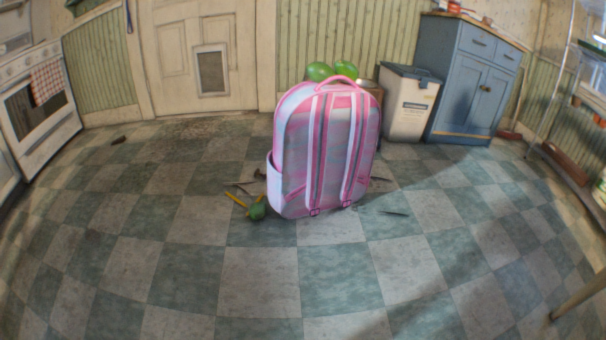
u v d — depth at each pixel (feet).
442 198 2.813
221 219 2.331
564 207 2.607
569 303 0.885
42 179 2.248
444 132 3.891
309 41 3.856
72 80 3.091
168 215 2.269
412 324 1.483
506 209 2.630
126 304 1.303
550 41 3.181
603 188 1.761
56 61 2.199
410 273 1.912
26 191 1.844
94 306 1.131
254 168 3.109
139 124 4.169
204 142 3.604
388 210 2.607
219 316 1.474
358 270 1.953
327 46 3.951
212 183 2.792
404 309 1.609
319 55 4.057
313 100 1.605
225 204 2.518
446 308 1.564
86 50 2.808
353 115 1.811
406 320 1.521
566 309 0.892
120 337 1.022
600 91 2.991
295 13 3.472
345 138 1.999
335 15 3.555
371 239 2.255
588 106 2.386
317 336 1.431
